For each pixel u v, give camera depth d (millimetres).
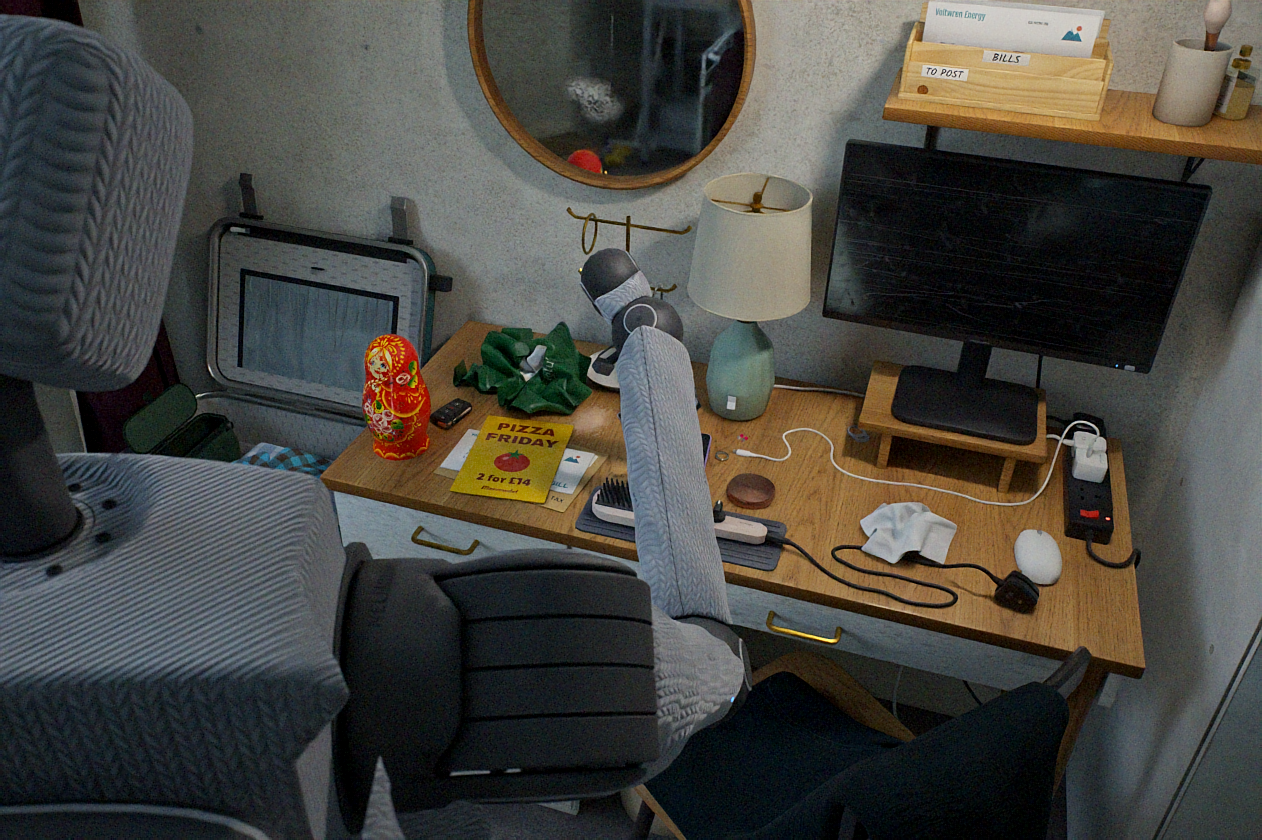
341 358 2101
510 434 1738
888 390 1725
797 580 1471
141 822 413
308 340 2114
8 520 473
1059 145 1585
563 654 550
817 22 1600
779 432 1770
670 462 1202
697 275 1653
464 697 549
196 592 455
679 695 673
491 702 542
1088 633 1398
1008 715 1187
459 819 744
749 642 2302
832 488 1646
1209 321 1653
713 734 1587
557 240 1943
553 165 1830
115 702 418
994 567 1502
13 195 419
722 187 1680
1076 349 1581
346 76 1900
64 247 425
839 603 1451
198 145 2084
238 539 484
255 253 2107
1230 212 1560
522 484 1628
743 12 1593
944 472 1687
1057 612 1429
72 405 2238
